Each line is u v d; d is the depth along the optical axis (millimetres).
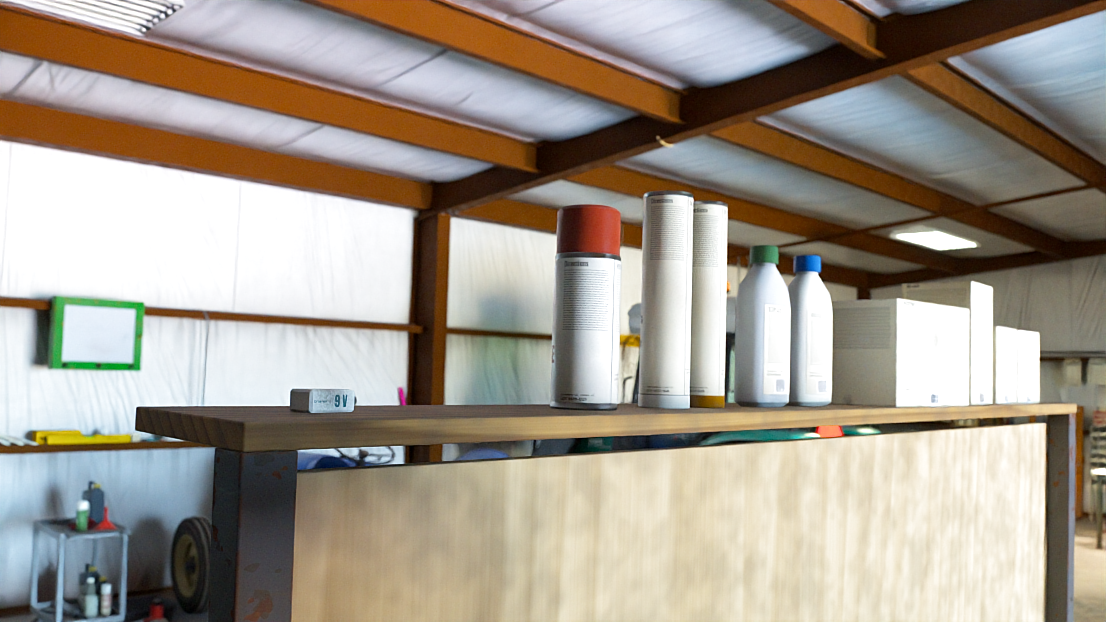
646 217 997
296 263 7952
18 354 6387
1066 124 7554
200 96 5678
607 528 852
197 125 6703
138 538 6944
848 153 8283
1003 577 1567
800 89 5929
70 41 5149
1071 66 6168
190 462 7260
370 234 8488
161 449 6895
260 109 5946
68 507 6601
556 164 7543
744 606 1008
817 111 6932
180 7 3841
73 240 6665
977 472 1489
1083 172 8611
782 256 13139
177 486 7174
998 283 13671
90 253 6747
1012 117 7247
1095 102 6906
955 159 8335
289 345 7890
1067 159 8259
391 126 6701
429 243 8739
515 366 9726
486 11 5235
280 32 5223
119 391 6874
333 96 6362
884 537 1249
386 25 4806
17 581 6348
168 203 7173
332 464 5512
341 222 8283
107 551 6780
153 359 7060
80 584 6084
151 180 7086
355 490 663
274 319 7579
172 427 639
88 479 6709
